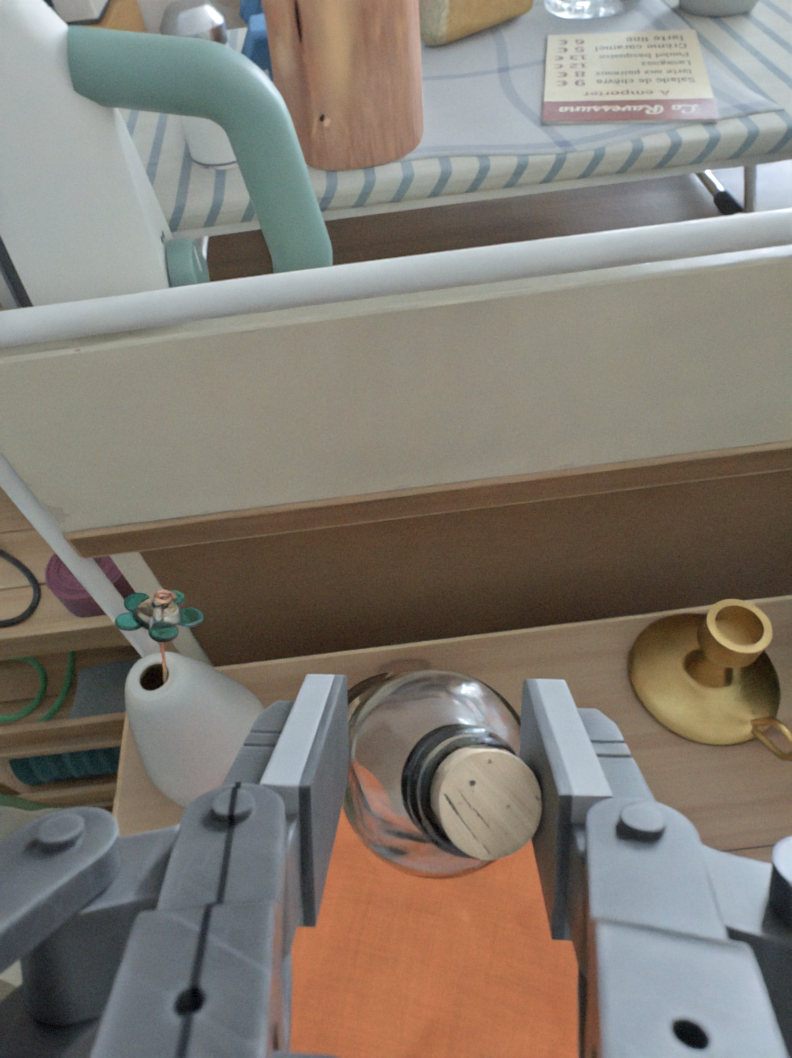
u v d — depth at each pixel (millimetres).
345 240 514
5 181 264
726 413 338
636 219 498
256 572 424
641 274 270
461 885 343
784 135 387
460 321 279
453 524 403
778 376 320
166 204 393
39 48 249
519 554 436
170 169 419
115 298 263
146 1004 51
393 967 324
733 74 431
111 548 378
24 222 274
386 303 273
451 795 98
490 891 341
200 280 335
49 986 74
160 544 379
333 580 440
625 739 382
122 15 1767
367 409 313
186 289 263
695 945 56
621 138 393
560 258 261
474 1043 299
